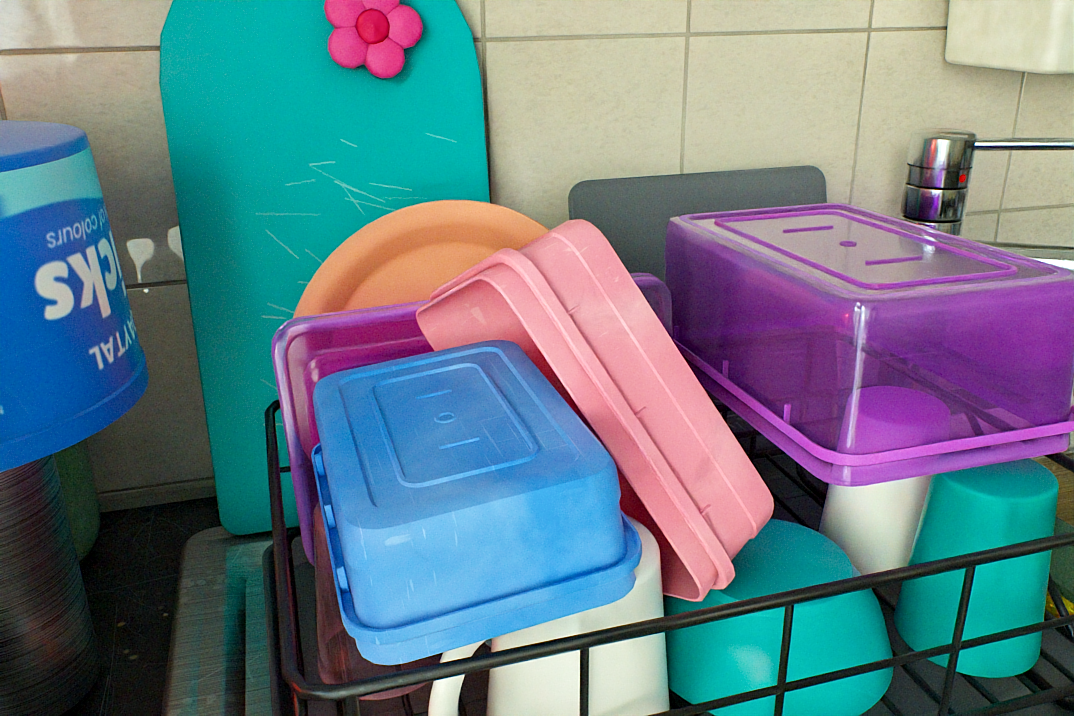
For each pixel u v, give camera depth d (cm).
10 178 36.9
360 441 39.1
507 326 52.4
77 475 59.1
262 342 62.0
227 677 51.2
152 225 62.7
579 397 40.5
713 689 44.2
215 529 64.9
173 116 58.0
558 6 65.1
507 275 40.3
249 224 60.4
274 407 55.9
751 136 72.8
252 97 59.0
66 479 58.3
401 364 46.0
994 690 49.5
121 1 57.6
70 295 40.0
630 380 42.0
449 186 63.5
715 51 69.6
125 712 49.0
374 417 41.1
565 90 67.4
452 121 62.7
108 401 42.3
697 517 41.8
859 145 75.8
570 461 35.8
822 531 56.9
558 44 66.1
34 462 45.0
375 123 61.4
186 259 59.7
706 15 68.4
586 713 36.9
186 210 59.2
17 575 45.0
